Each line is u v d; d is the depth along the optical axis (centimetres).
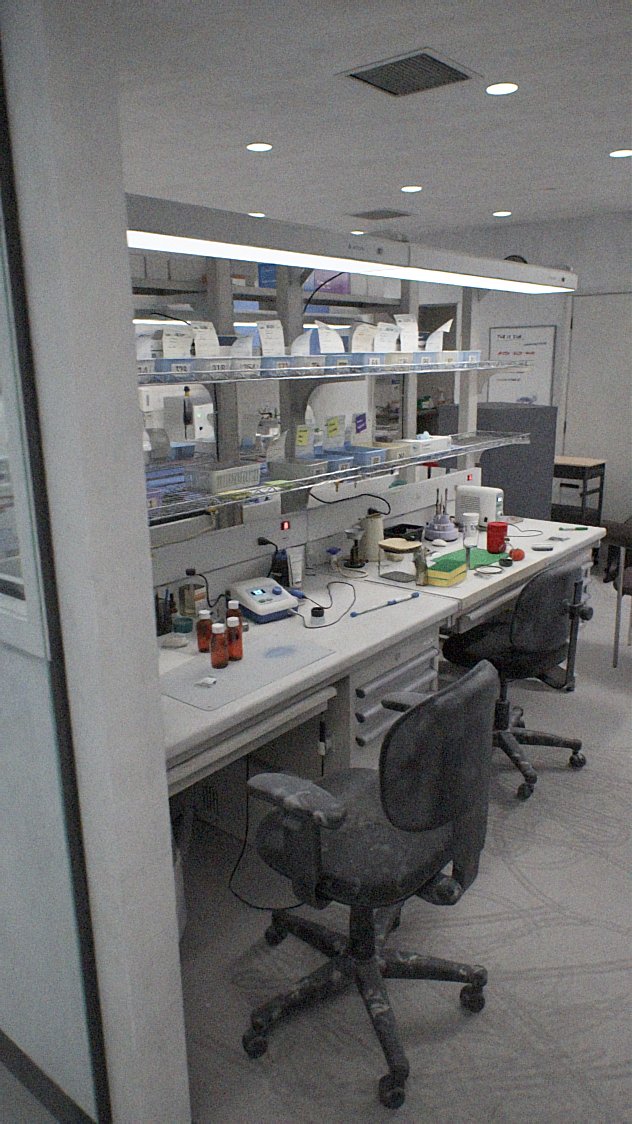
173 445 330.9
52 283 113.6
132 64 271.5
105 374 119.2
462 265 273.6
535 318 633.0
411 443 309.1
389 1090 175.9
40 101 106.9
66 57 106.8
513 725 330.3
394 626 239.6
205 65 273.6
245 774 264.9
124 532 126.4
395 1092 175.4
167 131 352.6
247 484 251.1
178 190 477.5
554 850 267.2
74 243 111.9
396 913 223.3
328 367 252.8
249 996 208.3
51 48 105.0
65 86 107.4
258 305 724.0
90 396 117.7
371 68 280.6
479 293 379.3
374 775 211.7
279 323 262.3
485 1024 198.4
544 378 637.3
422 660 253.7
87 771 136.1
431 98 313.0
